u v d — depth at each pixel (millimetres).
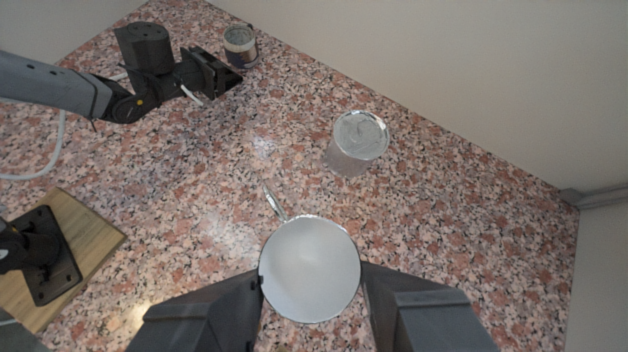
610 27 356
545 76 448
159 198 521
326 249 205
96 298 442
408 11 483
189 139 581
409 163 615
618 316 441
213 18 742
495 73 489
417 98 638
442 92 586
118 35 347
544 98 478
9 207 486
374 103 678
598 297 483
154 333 81
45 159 529
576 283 531
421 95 624
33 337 1091
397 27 519
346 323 466
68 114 575
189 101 621
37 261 409
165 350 75
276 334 448
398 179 595
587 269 526
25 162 523
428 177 605
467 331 72
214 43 704
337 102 667
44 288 418
